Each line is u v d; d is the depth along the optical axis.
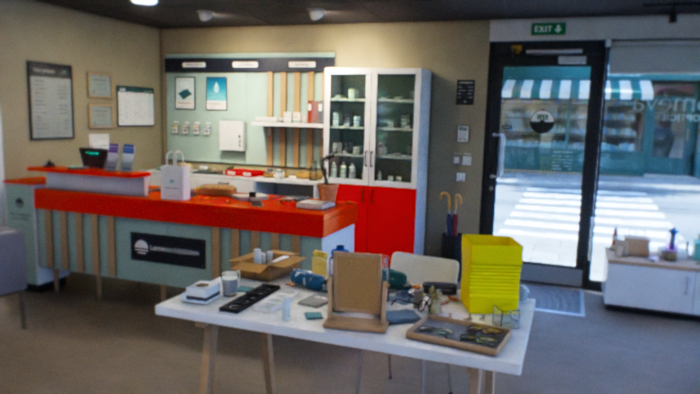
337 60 6.168
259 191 6.249
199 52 6.723
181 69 6.772
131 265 4.658
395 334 2.260
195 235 4.417
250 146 6.615
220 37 6.608
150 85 6.777
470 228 5.897
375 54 6.021
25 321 4.235
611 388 3.548
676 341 4.347
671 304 4.797
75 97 5.775
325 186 4.429
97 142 6.074
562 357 3.994
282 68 6.339
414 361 3.861
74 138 5.779
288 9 5.369
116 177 4.710
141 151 6.716
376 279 2.285
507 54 5.626
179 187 4.477
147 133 6.789
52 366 3.637
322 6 5.173
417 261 3.437
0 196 5.075
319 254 2.929
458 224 5.934
